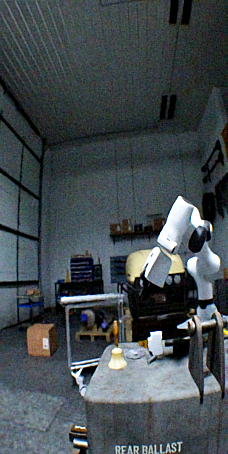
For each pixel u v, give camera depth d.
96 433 0.529
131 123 7.430
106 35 4.123
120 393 0.570
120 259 7.553
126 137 8.267
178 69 5.096
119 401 0.541
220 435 0.472
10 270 5.113
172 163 7.840
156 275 0.749
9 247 5.155
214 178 6.539
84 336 4.288
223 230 6.067
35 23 3.527
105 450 0.515
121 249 7.641
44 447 1.174
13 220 5.430
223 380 0.505
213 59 4.619
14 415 1.496
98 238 7.822
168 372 0.670
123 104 6.456
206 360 0.658
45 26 3.648
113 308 7.342
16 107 5.649
